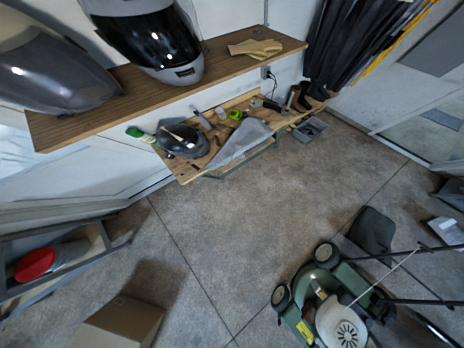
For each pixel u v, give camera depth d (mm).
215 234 1388
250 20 650
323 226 1418
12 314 979
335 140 1939
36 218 892
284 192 1589
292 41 592
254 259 1288
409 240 1355
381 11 621
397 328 1073
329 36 839
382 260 1100
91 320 952
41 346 1038
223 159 867
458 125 2051
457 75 1026
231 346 1033
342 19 729
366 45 762
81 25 391
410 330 1068
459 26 833
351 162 1771
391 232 1332
